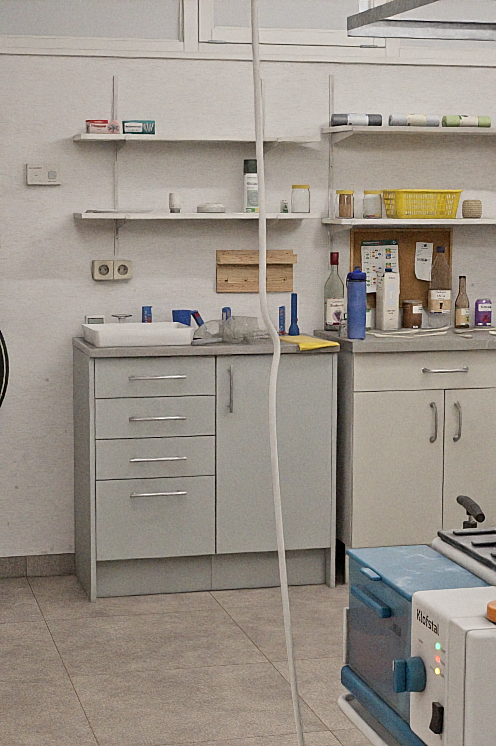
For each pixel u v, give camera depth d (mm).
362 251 5876
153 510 5351
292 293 5739
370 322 5834
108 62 5565
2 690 4396
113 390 5267
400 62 5819
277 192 5777
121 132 5605
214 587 5507
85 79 5551
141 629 5018
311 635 4955
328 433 5480
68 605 5307
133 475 5319
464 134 5869
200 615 5187
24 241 5563
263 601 5368
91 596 5333
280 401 5421
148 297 5700
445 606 1434
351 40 5963
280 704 4284
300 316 5855
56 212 5580
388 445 5510
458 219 5683
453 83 5902
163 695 4357
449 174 5940
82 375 5404
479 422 5588
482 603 1445
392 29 5164
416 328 5877
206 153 5693
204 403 5353
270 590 5517
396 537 5558
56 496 5698
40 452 5665
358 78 5806
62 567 5725
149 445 5321
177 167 5672
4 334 5583
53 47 5687
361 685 1658
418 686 1455
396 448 5519
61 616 5168
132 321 5695
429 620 1442
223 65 5671
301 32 5910
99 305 5658
